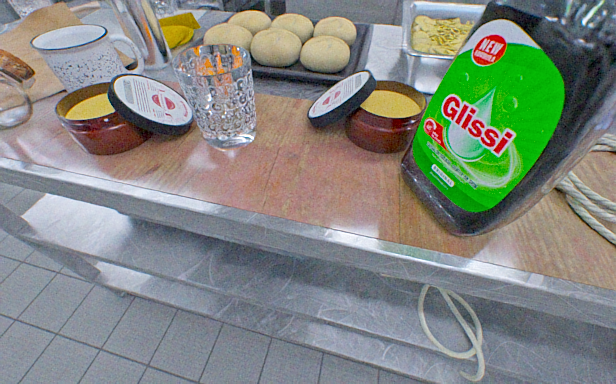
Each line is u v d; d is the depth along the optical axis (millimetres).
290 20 491
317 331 801
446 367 740
